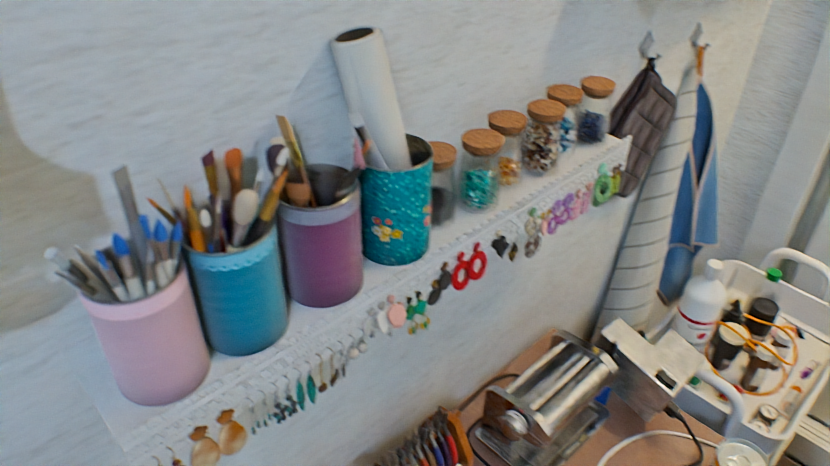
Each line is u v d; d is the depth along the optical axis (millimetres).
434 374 975
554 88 797
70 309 492
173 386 488
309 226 532
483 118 768
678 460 968
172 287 448
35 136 417
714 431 1012
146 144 477
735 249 1604
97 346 523
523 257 1011
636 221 1239
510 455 961
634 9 911
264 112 541
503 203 736
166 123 481
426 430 876
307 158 599
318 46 550
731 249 1613
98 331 454
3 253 435
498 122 717
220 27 477
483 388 1078
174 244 438
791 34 1304
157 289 456
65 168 441
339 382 803
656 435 1006
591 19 841
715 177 1223
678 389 945
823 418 1665
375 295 601
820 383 1124
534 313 1143
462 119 740
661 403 956
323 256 552
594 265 1249
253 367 525
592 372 949
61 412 528
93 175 458
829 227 1461
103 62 428
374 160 571
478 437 988
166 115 478
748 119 1447
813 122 1331
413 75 650
